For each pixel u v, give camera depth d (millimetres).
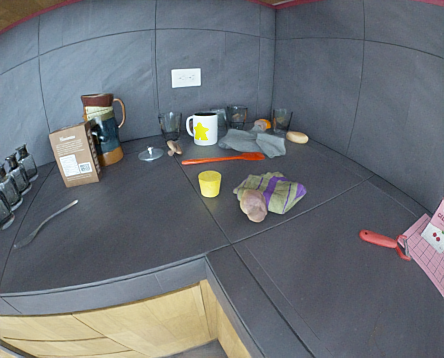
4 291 128
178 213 342
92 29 394
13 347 190
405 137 358
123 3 388
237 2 543
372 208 345
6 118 355
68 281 194
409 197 375
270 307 194
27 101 388
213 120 585
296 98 728
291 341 153
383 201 365
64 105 485
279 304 197
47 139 502
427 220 281
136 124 663
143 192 394
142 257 254
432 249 208
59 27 320
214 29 585
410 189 371
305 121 723
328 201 374
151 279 248
